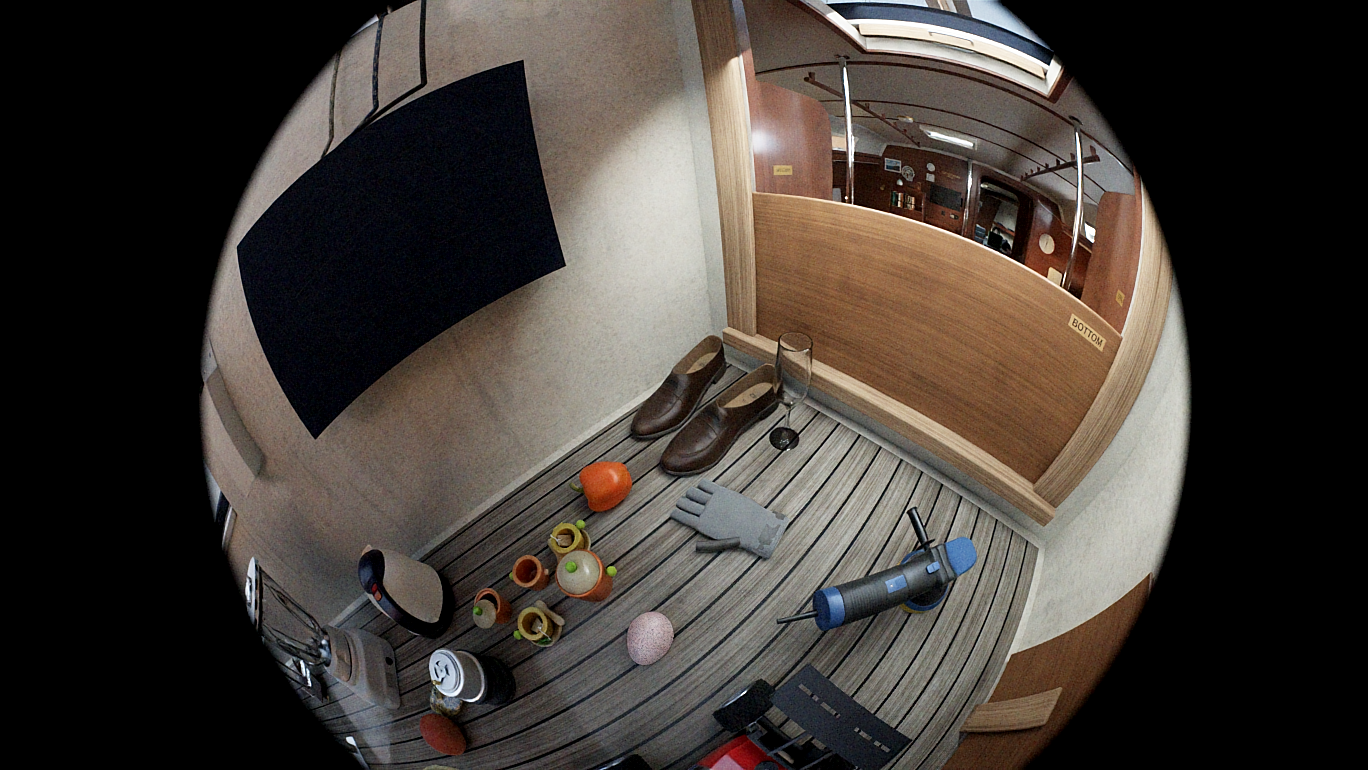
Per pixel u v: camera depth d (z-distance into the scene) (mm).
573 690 278
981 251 248
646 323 657
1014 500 303
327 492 250
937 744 115
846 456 533
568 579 342
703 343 732
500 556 443
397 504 386
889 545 393
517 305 448
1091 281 316
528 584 371
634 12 238
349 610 263
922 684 211
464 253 273
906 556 356
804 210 425
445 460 449
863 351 489
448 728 146
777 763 147
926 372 408
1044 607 170
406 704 159
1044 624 142
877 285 406
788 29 421
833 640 308
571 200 423
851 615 253
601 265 523
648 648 295
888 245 356
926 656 243
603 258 519
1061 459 220
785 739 189
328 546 246
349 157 93
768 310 611
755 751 164
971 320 308
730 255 581
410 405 367
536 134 319
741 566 416
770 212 474
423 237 222
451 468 463
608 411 692
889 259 367
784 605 361
